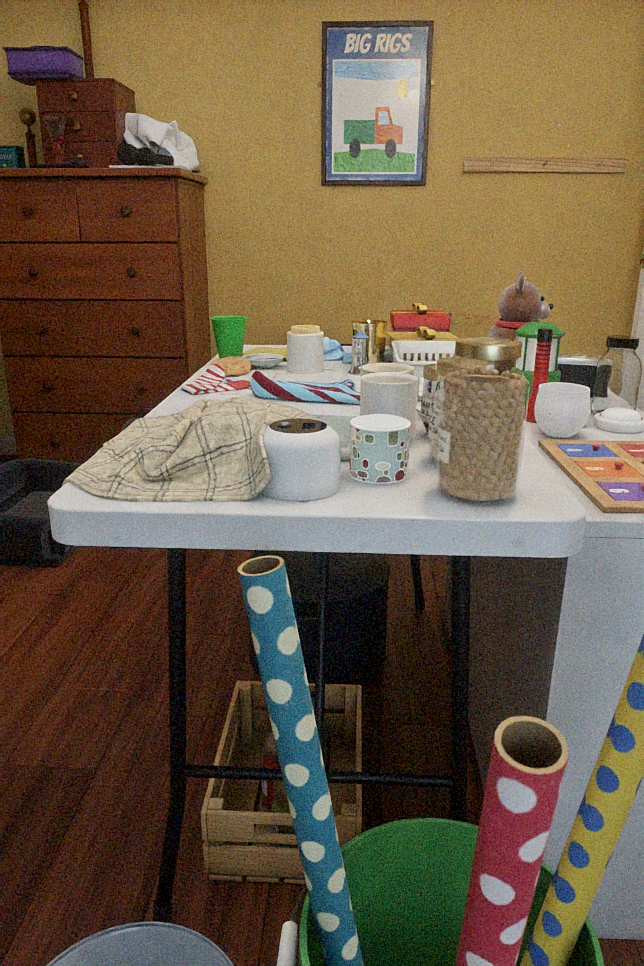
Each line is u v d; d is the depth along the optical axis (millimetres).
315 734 653
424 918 880
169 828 1081
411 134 2885
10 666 1765
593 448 1100
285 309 3156
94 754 1469
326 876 687
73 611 2024
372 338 1548
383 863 841
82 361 2796
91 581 2199
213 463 844
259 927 1102
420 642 1878
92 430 2891
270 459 796
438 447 806
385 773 1050
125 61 2855
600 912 1066
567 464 1033
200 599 2094
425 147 2891
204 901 1145
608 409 1263
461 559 910
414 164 2922
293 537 772
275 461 793
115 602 2075
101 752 1475
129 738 1516
